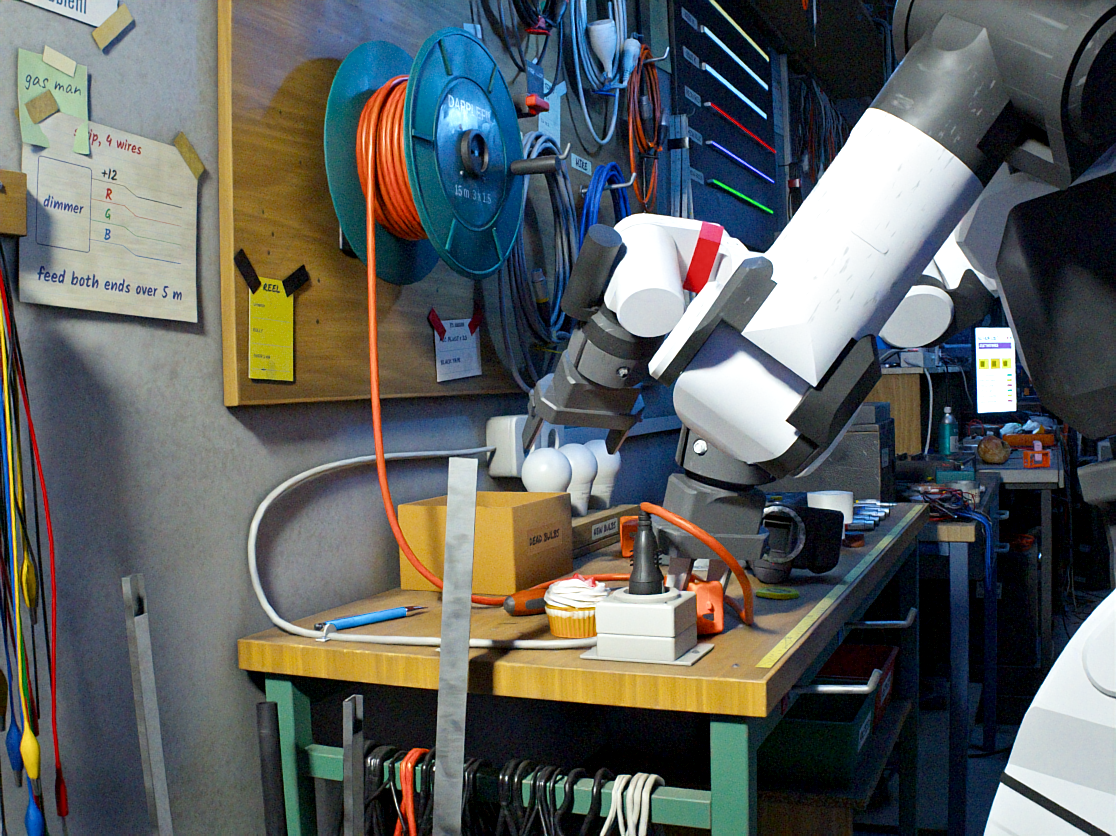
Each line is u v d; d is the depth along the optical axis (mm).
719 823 935
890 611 3461
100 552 953
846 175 703
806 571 1401
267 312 1139
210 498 1085
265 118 1141
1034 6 649
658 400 2298
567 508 1445
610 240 1105
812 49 3419
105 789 946
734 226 2815
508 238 1338
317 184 1223
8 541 828
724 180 2741
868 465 2195
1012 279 836
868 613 3489
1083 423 818
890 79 715
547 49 1787
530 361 1600
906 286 714
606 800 978
